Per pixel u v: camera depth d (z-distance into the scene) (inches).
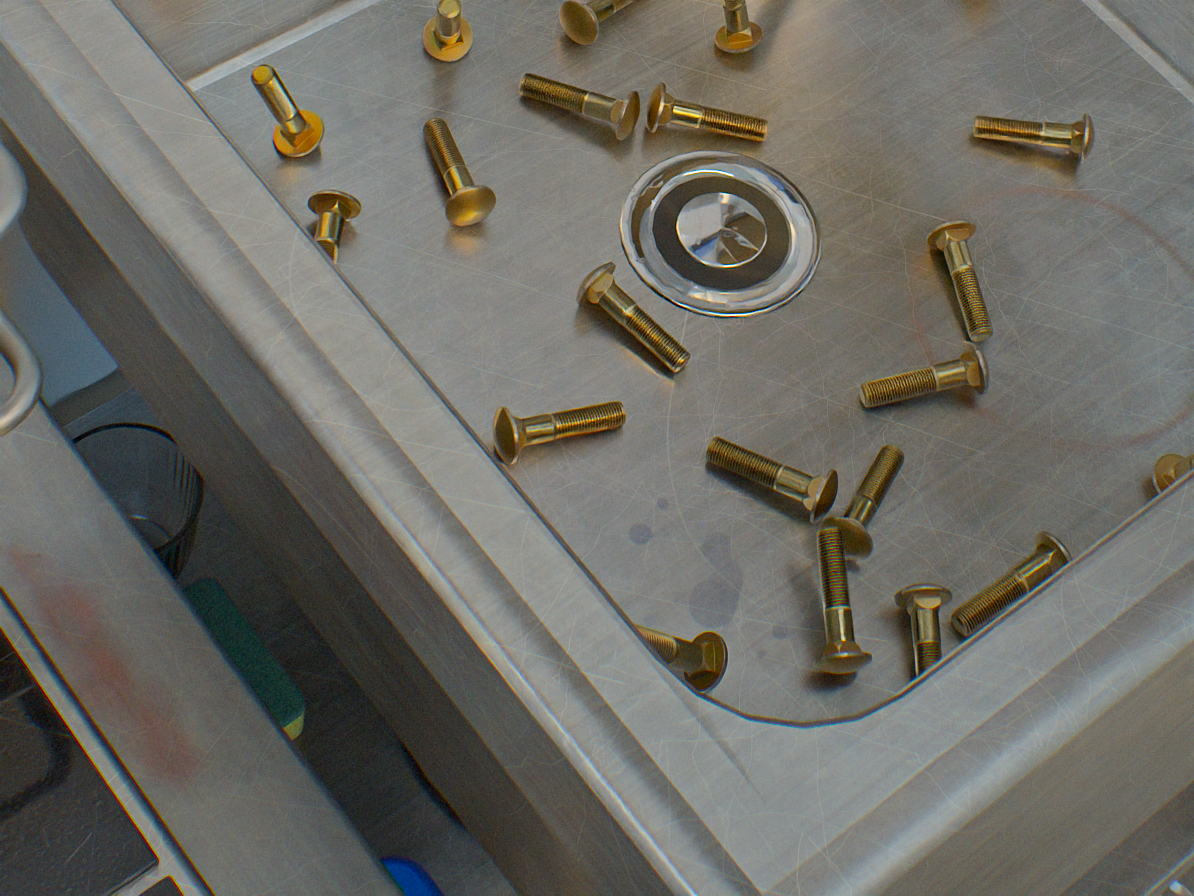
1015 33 48.61
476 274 42.99
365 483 28.41
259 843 30.75
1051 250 45.30
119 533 33.12
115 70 31.67
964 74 47.71
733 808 26.64
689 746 27.01
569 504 40.39
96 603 32.43
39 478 33.45
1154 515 29.84
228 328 29.56
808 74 47.09
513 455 40.18
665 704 27.29
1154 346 44.28
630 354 42.43
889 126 46.58
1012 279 44.74
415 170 44.21
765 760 27.05
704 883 26.00
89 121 31.02
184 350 31.20
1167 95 48.19
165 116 31.33
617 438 41.33
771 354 42.88
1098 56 48.56
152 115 31.31
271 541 38.02
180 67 44.28
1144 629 28.75
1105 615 28.86
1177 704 33.14
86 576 32.65
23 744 28.34
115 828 27.89
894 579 40.45
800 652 39.34
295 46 45.59
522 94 45.57
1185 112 47.98
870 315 43.74
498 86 45.73
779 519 40.83
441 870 51.68
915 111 46.92
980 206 45.70
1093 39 48.83
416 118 44.96
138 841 27.84
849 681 39.15
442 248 43.23
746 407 42.11
